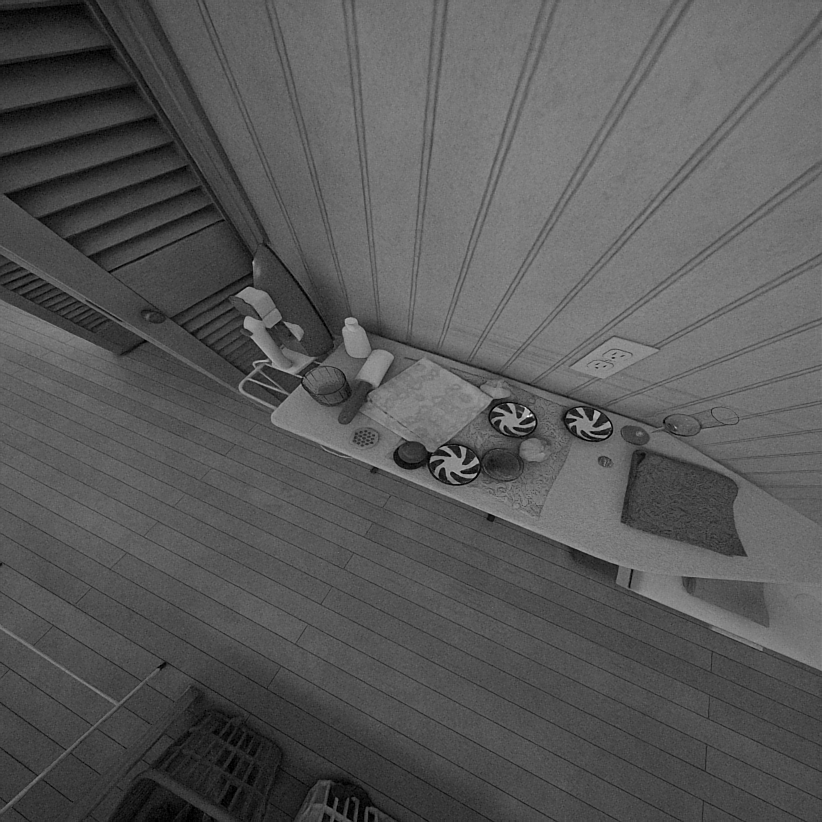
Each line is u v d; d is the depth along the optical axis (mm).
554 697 946
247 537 1153
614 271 322
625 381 490
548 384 594
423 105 251
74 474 1253
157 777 681
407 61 229
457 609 1057
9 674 931
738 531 457
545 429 536
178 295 515
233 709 908
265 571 1097
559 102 218
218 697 920
